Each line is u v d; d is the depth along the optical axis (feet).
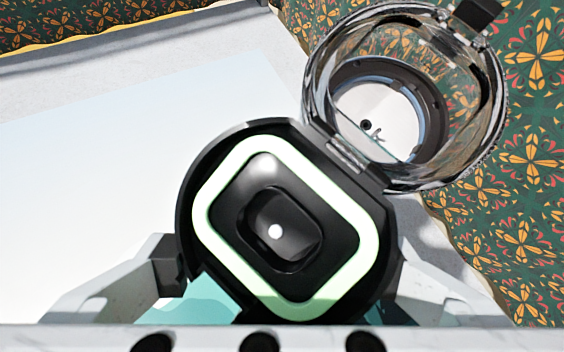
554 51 1.120
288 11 2.826
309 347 0.178
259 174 0.305
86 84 2.418
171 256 0.303
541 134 1.282
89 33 2.678
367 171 0.274
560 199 1.319
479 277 2.348
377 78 0.448
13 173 2.002
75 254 1.789
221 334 0.188
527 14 1.173
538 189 1.418
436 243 2.010
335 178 0.288
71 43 2.623
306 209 0.291
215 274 0.313
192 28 2.845
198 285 1.762
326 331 0.192
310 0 2.495
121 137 2.203
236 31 2.876
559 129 1.211
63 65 2.495
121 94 2.394
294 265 0.302
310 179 0.285
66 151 2.112
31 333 0.187
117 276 0.270
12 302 1.644
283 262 0.311
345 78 0.435
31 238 1.812
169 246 0.318
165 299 1.712
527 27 1.194
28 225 1.848
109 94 2.384
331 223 0.291
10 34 2.429
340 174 0.287
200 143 2.234
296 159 0.287
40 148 2.107
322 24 2.424
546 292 1.593
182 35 2.788
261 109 2.437
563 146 1.226
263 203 0.323
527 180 1.447
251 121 0.287
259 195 0.324
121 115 2.297
